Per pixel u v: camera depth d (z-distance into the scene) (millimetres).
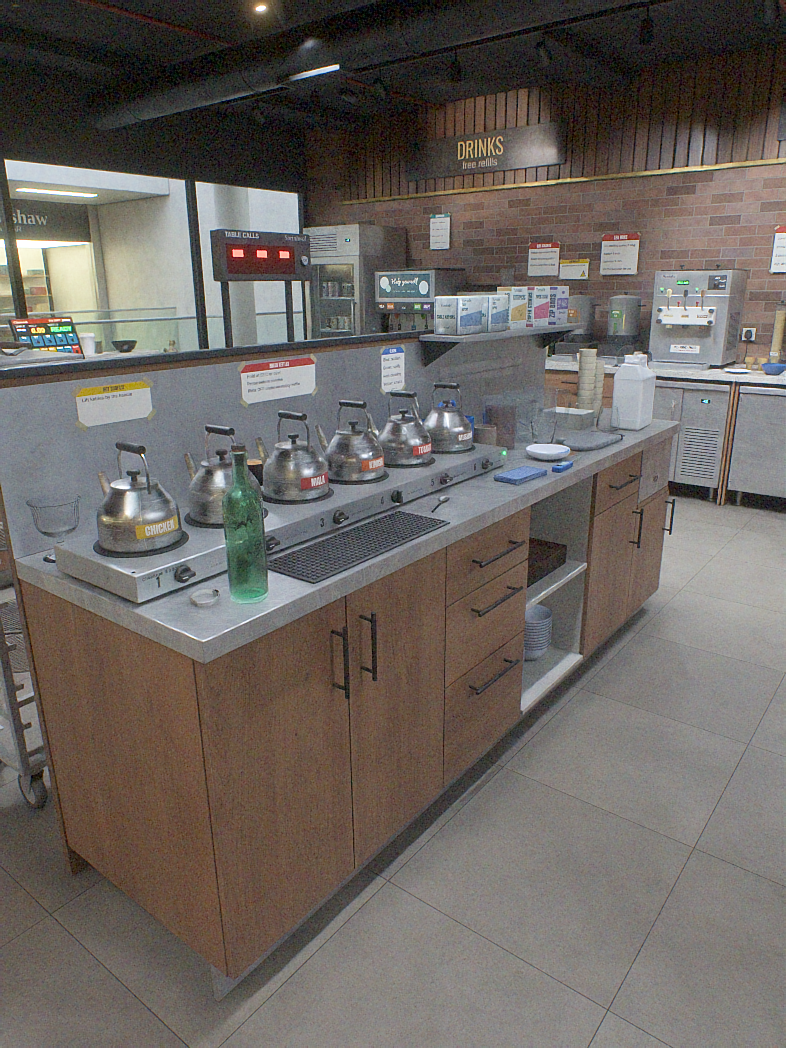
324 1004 1581
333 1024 1537
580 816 2137
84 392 1712
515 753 2429
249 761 1440
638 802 2191
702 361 5168
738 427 4888
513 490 2165
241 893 1492
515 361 3290
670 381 5077
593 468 2505
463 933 1753
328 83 5717
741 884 1884
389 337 2558
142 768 1530
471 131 6289
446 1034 1514
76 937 1750
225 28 4462
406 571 1754
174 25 4272
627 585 3086
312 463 1837
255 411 2141
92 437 1751
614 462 2652
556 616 2850
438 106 6321
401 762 1896
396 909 1824
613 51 4984
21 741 2059
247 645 1378
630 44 4838
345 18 3827
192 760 1392
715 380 5101
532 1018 1545
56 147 5520
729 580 3817
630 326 5537
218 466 1651
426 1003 1581
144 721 1472
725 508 5033
